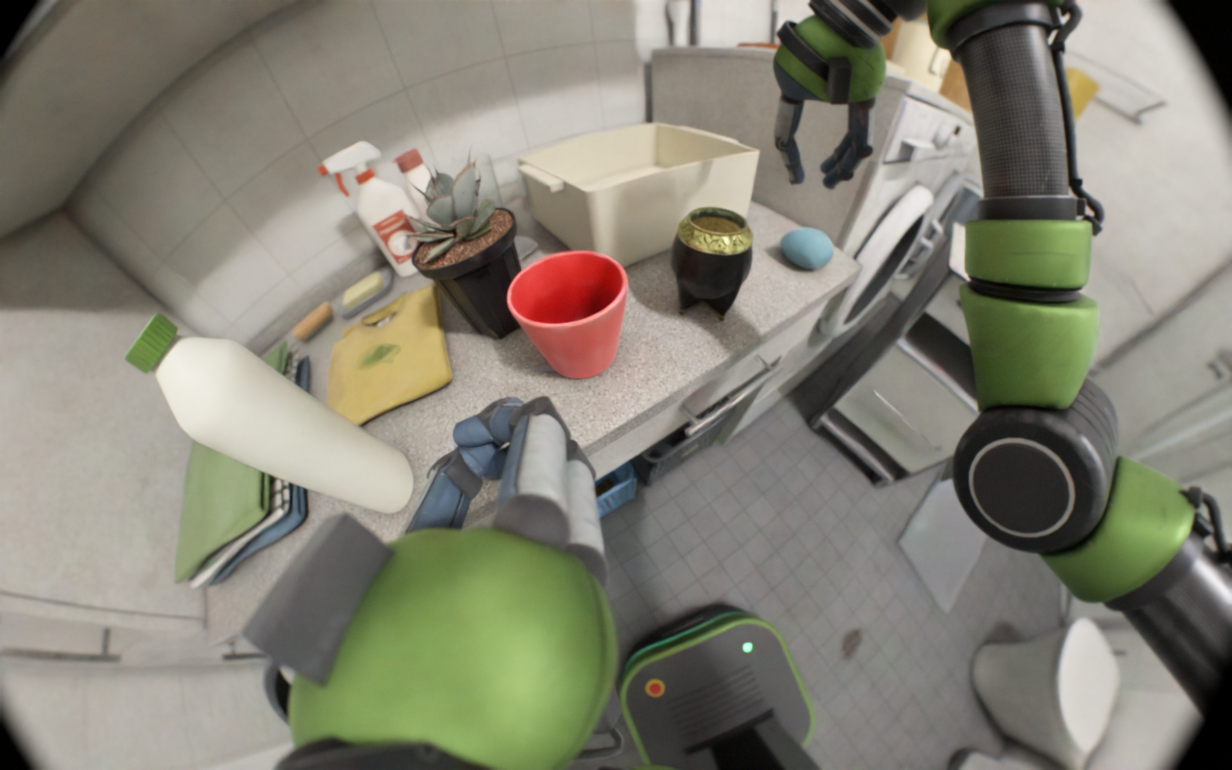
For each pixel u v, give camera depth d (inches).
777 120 7.48
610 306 8.76
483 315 12.23
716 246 9.47
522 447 3.26
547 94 17.99
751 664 21.89
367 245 19.48
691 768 15.16
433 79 13.32
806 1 15.41
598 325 8.94
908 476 30.21
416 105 14.12
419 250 10.68
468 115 16.59
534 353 13.19
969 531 28.69
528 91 17.17
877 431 32.28
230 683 9.42
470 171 8.12
